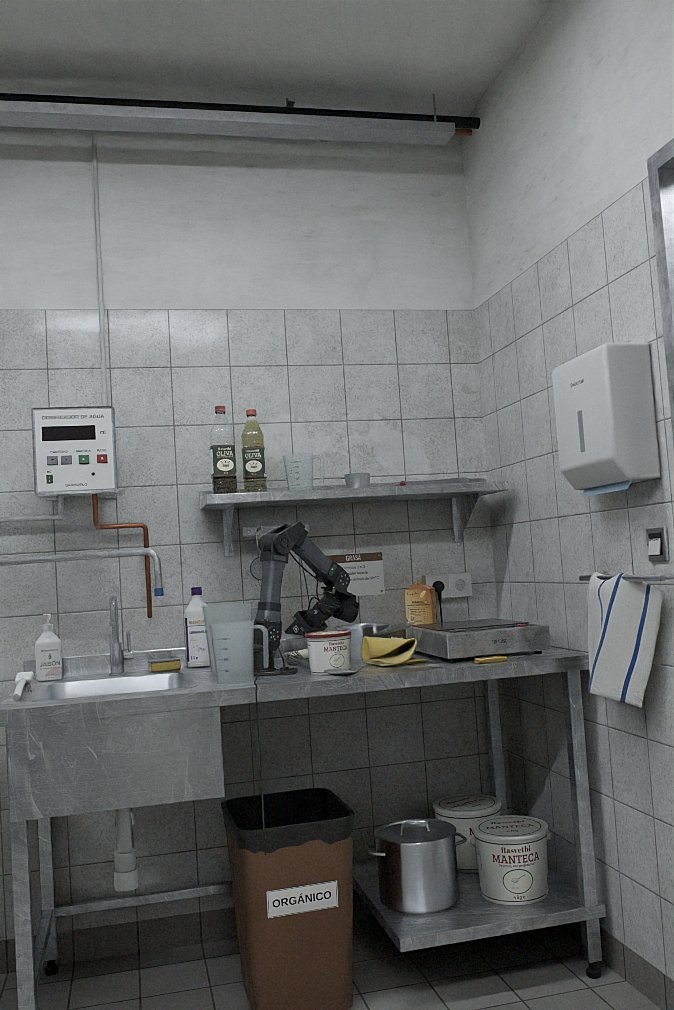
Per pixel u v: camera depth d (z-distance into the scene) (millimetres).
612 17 2327
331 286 3215
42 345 2972
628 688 2270
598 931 2524
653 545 2241
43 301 2985
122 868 2490
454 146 3371
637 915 2415
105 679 2735
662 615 2241
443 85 3072
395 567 3183
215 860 2961
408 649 2703
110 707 2254
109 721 2255
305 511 3126
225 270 3133
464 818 2858
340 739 3088
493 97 3075
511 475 3082
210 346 3099
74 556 2602
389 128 3025
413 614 3050
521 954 2698
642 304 2262
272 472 3111
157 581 2478
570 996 2422
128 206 3075
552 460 2781
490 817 2776
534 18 2713
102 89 2955
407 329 3267
